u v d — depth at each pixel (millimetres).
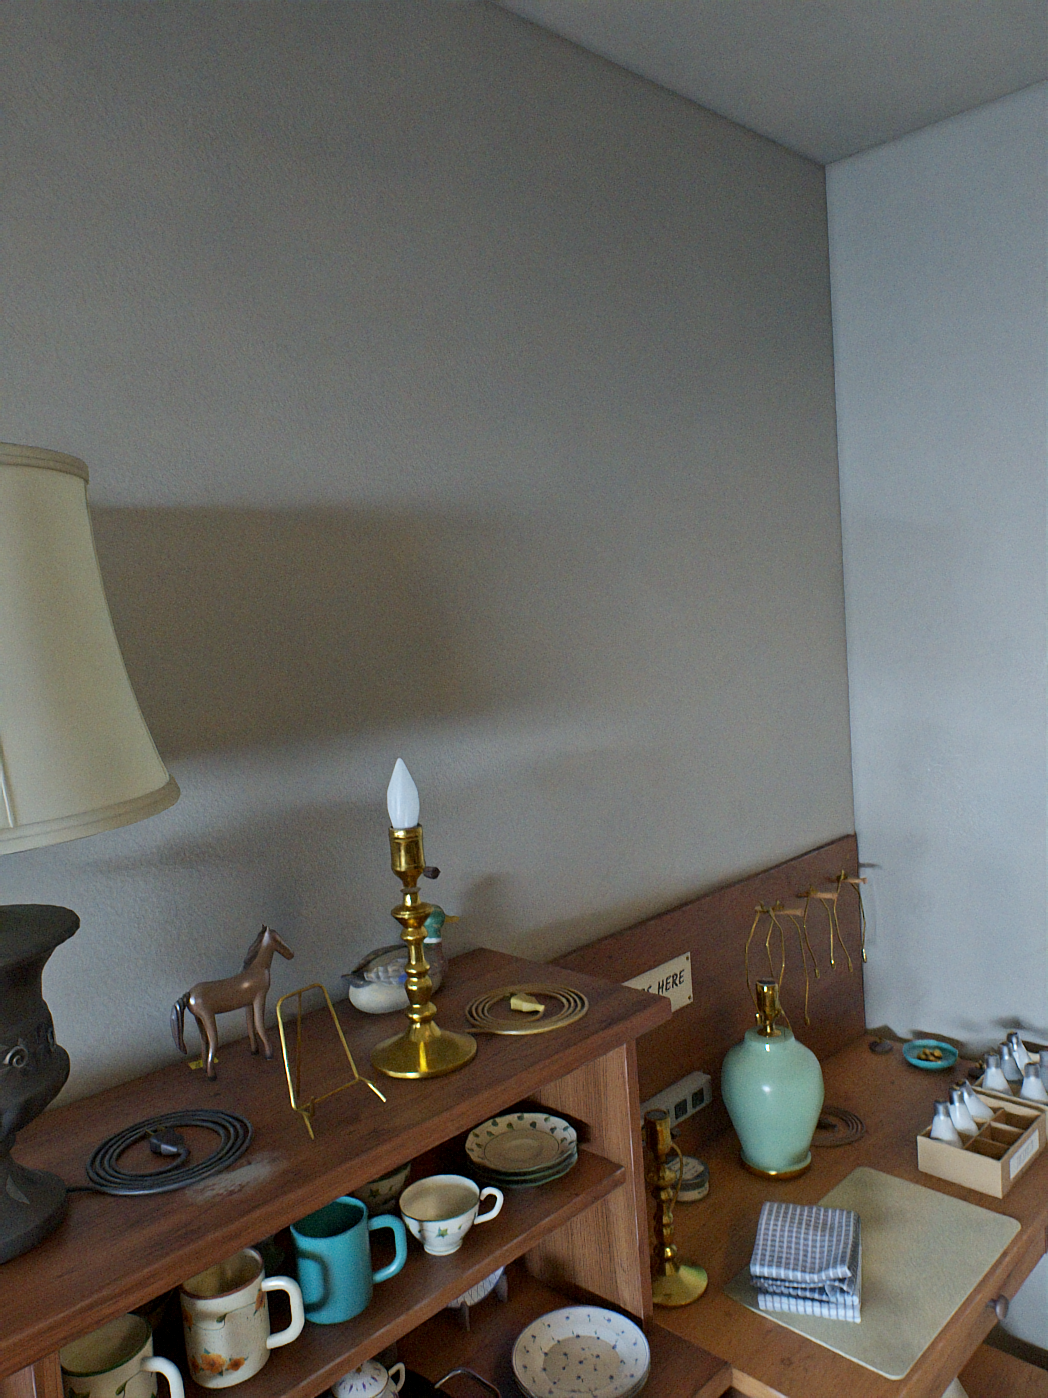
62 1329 769
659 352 1839
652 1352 1313
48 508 792
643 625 1816
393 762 1432
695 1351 1309
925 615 2195
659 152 1833
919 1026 2308
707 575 1949
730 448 1998
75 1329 775
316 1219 1125
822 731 2257
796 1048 1810
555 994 1312
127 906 1169
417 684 1460
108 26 1143
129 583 1166
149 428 1181
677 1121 1804
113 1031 1159
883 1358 1365
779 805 2136
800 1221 1560
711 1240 1645
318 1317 1063
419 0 1450
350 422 1375
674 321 1869
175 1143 984
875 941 2361
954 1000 2244
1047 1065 1962
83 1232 869
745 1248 1619
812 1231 1534
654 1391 1248
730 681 2006
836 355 2270
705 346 1937
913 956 2300
